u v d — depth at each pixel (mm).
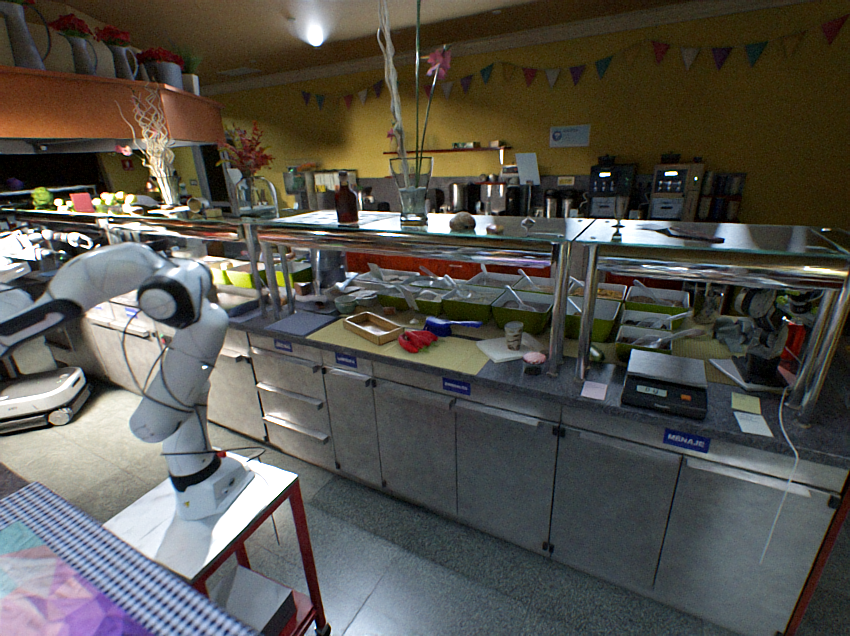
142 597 871
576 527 1665
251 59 5381
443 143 5526
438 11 3855
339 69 5842
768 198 4146
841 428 1242
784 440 1203
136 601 864
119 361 3146
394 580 1814
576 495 1613
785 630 1415
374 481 2181
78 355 3485
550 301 2100
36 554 978
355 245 1786
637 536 1547
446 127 5434
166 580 902
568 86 4630
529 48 4683
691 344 1795
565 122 4764
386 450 2052
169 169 2752
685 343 1806
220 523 1149
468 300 2121
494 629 1613
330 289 2562
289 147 6762
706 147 4240
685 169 3887
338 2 3526
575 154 4827
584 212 4983
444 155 5575
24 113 2741
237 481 1265
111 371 3278
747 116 4013
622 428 1443
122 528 1146
